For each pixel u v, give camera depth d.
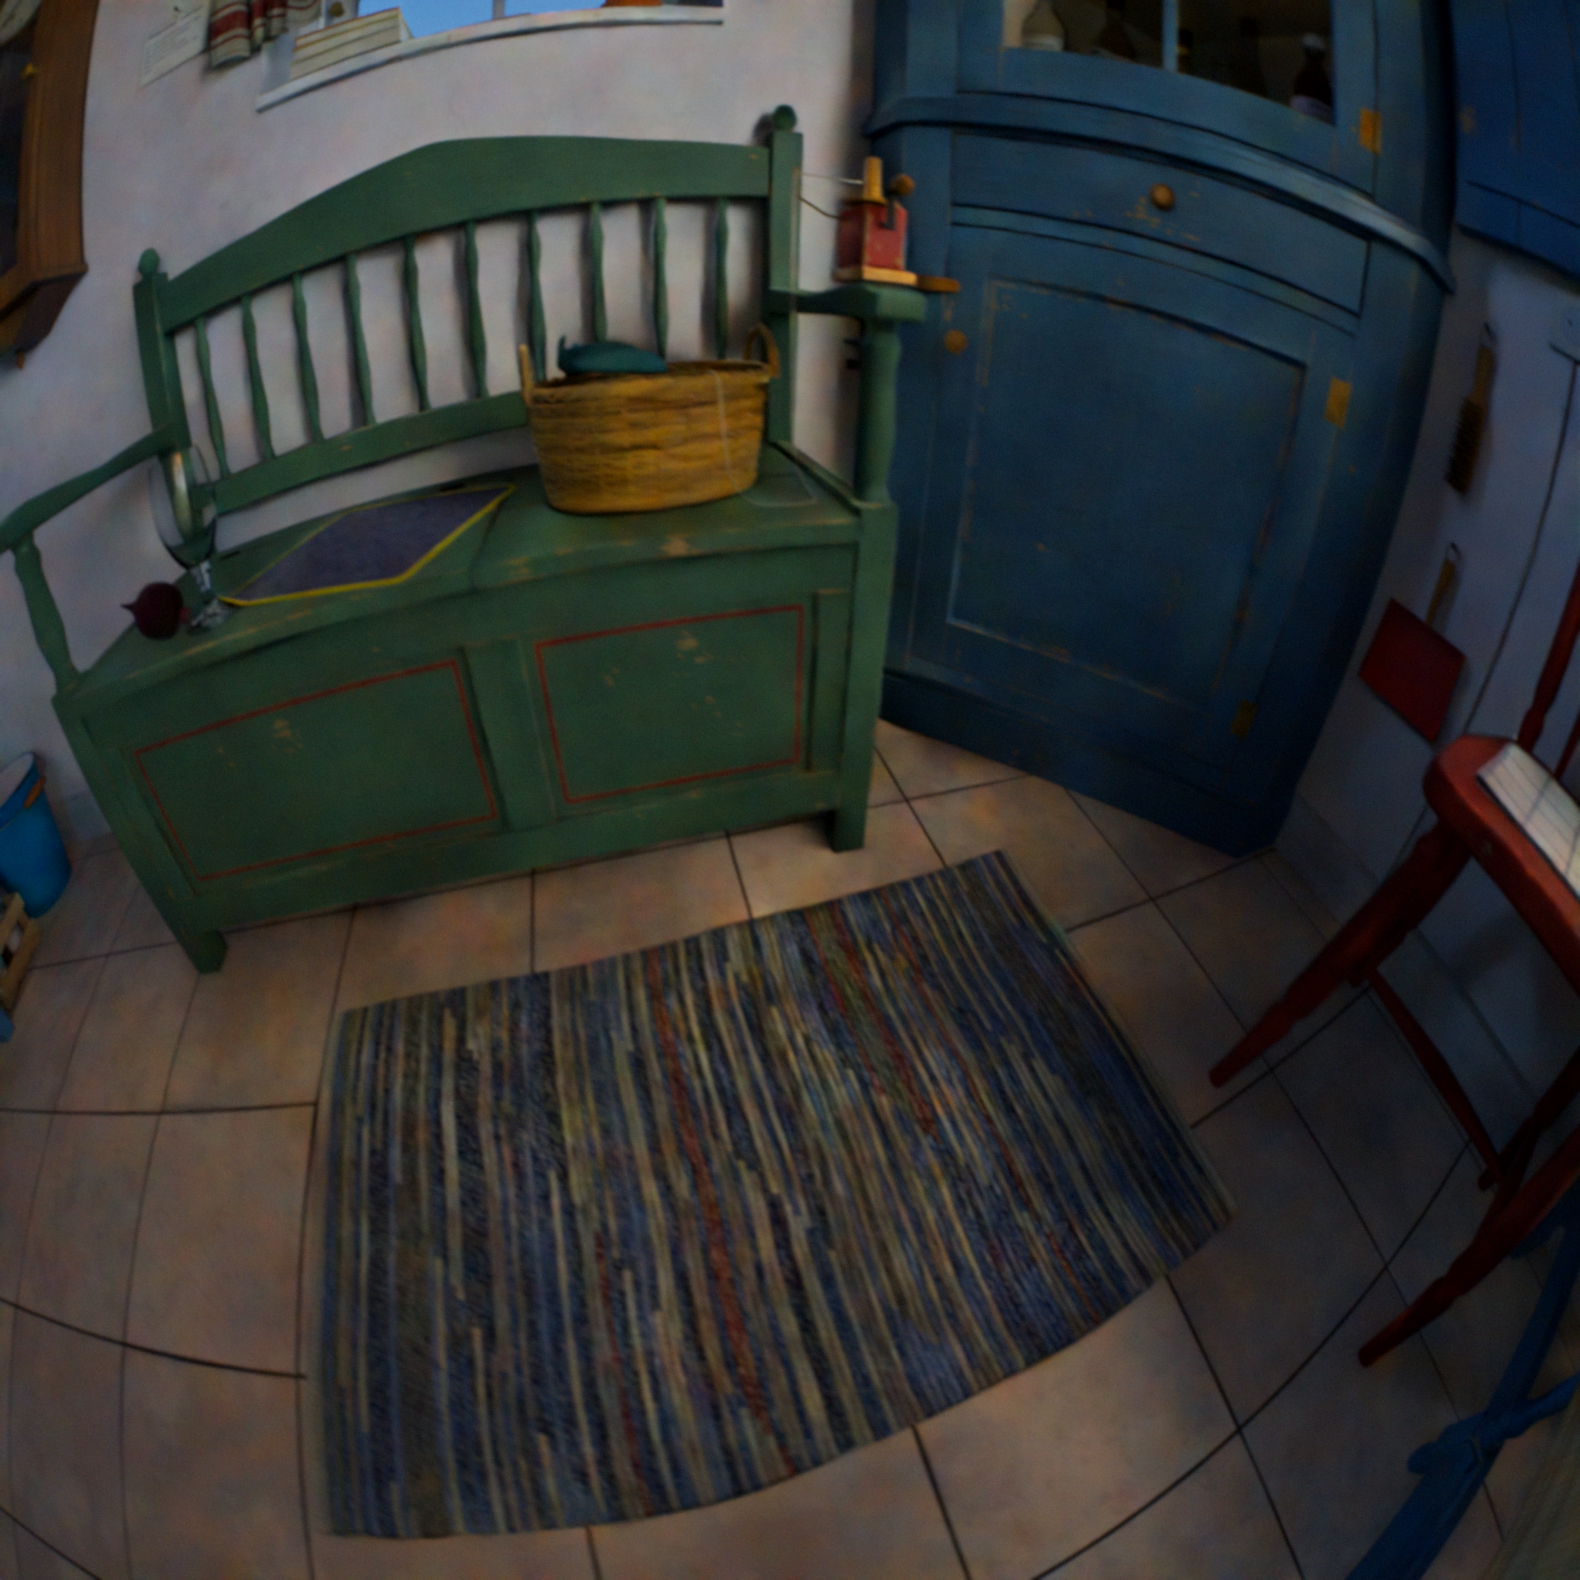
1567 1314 0.251
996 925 0.834
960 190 0.658
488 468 0.876
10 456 0.412
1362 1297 0.424
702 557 0.631
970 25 0.499
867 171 0.487
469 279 0.674
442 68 0.482
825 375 0.956
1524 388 0.338
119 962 0.662
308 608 0.494
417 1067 0.641
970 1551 0.334
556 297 0.762
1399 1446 0.278
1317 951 0.795
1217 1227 0.518
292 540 0.689
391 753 0.642
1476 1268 0.269
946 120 0.592
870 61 0.642
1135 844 0.967
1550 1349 0.236
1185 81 0.420
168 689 0.477
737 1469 0.388
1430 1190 0.485
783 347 0.864
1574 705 0.381
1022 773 1.092
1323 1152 0.566
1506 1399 0.177
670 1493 0.367
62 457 0.493
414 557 0.564
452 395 0.790
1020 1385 0.442
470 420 0.789
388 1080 0.622
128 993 0.627
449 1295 0.468
